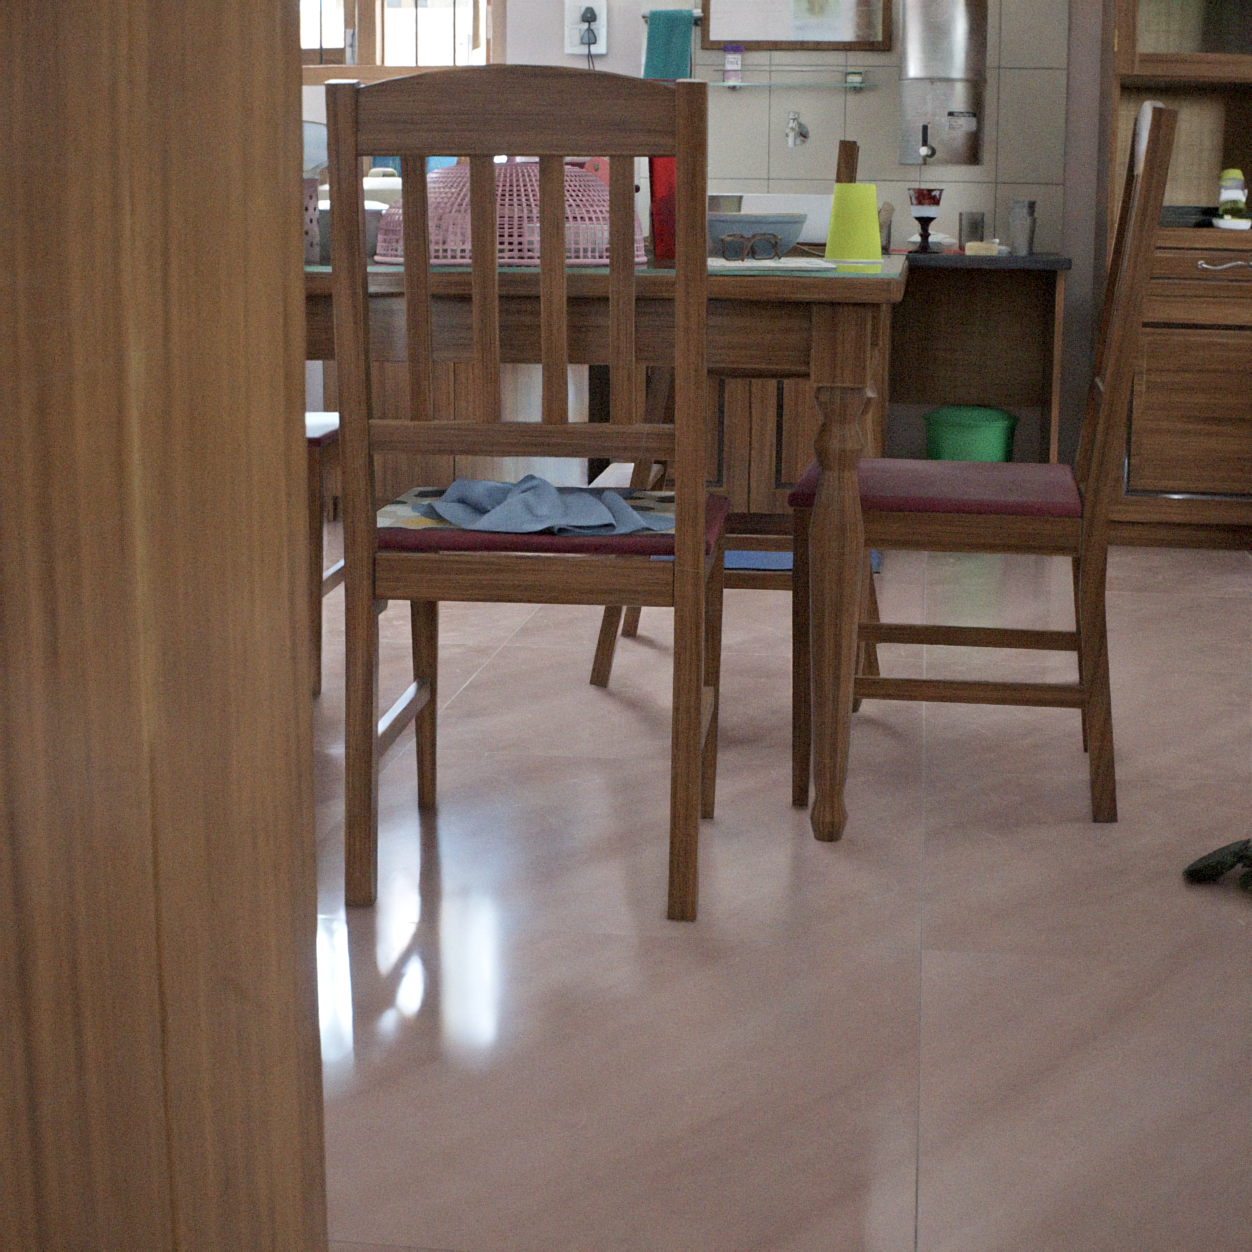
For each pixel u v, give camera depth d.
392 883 2.711
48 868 0.683
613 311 2.452
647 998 2.330
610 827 2.961
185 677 0.781
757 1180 1.896
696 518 2.511
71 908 0.700
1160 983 2.379
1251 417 5.241
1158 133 2.796
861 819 3.007
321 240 3.124
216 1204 0.832
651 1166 1.923
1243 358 5.215
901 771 3.260
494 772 3.235
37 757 0.672
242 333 0.814
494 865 2.788
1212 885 2.722
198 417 0.779
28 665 0.664
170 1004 0.782
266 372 0.840
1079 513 2.911
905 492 2.985
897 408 5.782
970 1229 1.803
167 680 0.766
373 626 2.585
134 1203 0.758
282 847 0.885
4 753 0.651
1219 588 4.822
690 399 2.465
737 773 3.242
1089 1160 1.935
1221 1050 2.187
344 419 2.514
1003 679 3.886
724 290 2.711
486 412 2.506
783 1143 1.972
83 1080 0.714
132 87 0.710
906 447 5.801
